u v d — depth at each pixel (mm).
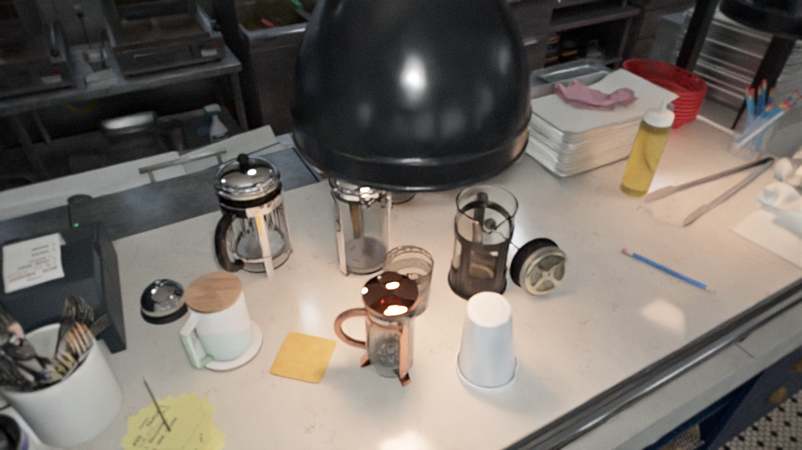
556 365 826
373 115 479
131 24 2839
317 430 737
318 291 946
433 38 459
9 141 3211
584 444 946
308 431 736
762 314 938
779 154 1530
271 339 861
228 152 1688
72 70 2633
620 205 1156
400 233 1075
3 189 2743
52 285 758
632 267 1002
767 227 1099
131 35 2731
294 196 1172
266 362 826
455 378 806
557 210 1140
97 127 3412
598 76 1405
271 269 957
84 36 3098
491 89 488
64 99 2496
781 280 978
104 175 1583
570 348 852
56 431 687
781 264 1012
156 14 3000
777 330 1155
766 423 1986
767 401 1712
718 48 1463
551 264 897
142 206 1273
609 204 1159
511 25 509
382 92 470
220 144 1685
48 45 2556
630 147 1260
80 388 674
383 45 462
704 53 1501
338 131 501
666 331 881
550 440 750
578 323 893
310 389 789
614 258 1021
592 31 4511
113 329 805
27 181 2831
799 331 1167
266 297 934
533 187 1208
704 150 1343
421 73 463
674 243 1058
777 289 960
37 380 630
